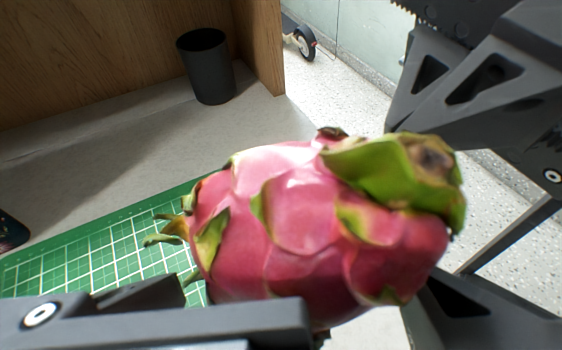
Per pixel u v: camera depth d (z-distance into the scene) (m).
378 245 0.061
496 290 0.837
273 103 0.491
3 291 0.302
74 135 0.463
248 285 0.083
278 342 0.054
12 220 0.320
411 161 0.056
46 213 0.367
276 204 0.075
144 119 0.480
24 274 0.313
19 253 0.330
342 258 0.069
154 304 0.098
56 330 0.060
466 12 0.104
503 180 1.253
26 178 0.407
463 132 0.103
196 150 0.426
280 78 0.478
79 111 0.504
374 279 0.068
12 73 0.433
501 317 0.074
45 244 0.335
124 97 0.525
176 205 0.362
